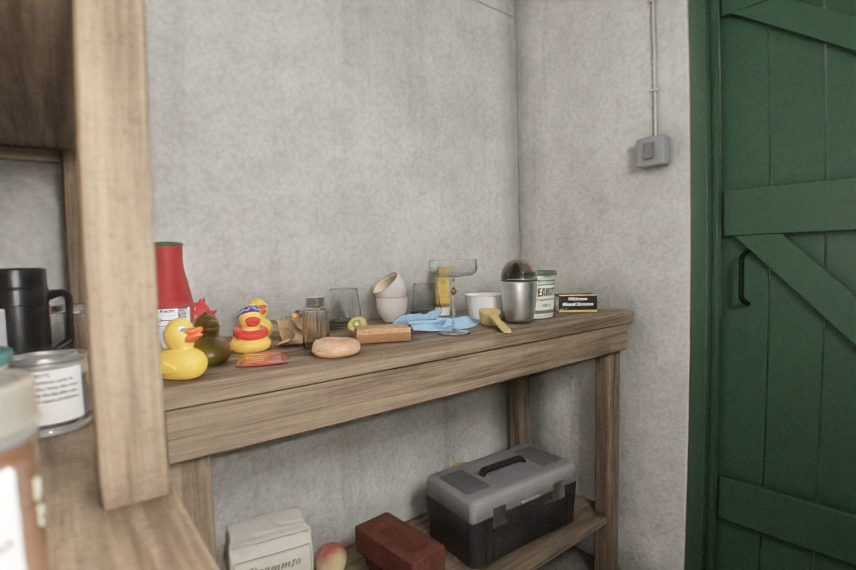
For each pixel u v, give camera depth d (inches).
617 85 55.46
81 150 11.22
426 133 57.72
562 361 47.07
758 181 47.37
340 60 50.34
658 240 52.76
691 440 51.16
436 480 50.84
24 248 34.65
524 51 65.89
